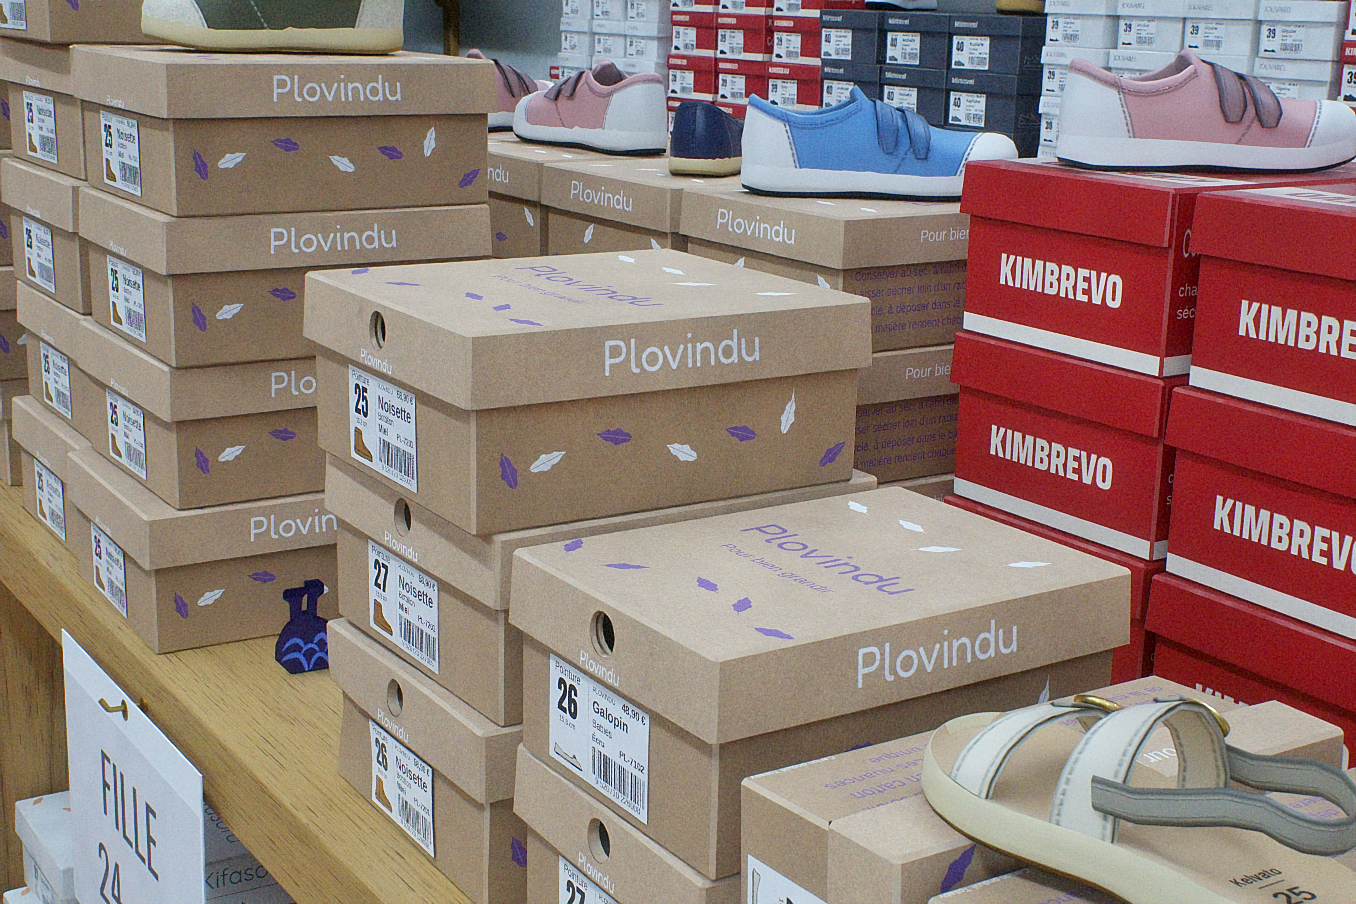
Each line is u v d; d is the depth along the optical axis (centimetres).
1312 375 100.3
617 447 89.0
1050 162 122.0
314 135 121.4
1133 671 114.0
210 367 122.1
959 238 132.6
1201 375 107.0
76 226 135.9
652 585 80.0
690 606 77.4
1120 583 83.5
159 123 117.9
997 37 421.5
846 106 140.5
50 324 145.0
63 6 132.8
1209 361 106.3
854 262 127.8
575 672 81.4
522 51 760.8
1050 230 116.1
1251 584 105.0
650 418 89.6
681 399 90.4
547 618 82.3
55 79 137.2
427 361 86.9
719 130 149.1
